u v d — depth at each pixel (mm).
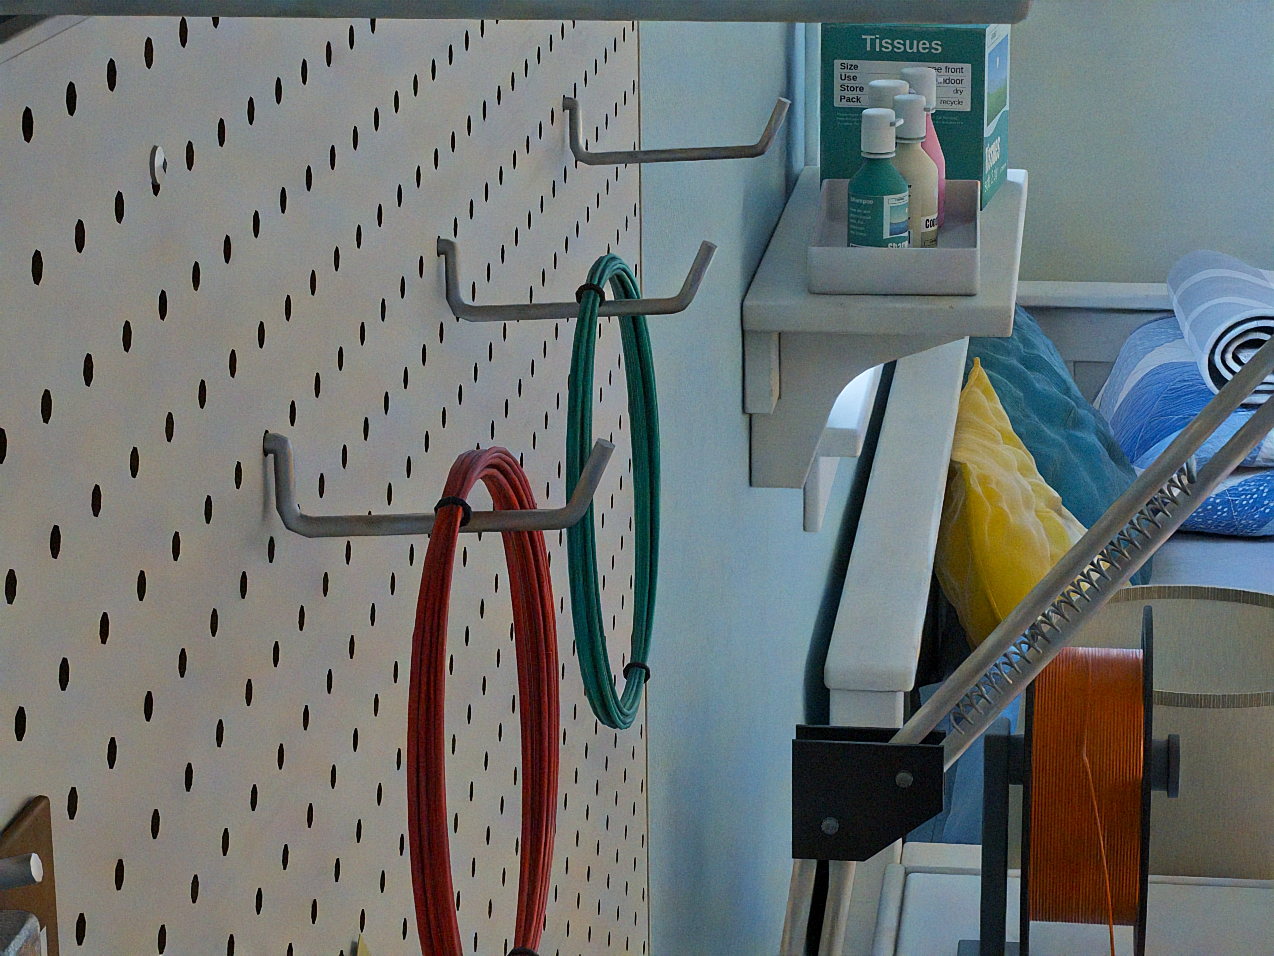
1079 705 1745
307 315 780
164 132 655
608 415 1285
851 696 2554
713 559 1893
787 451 2077
